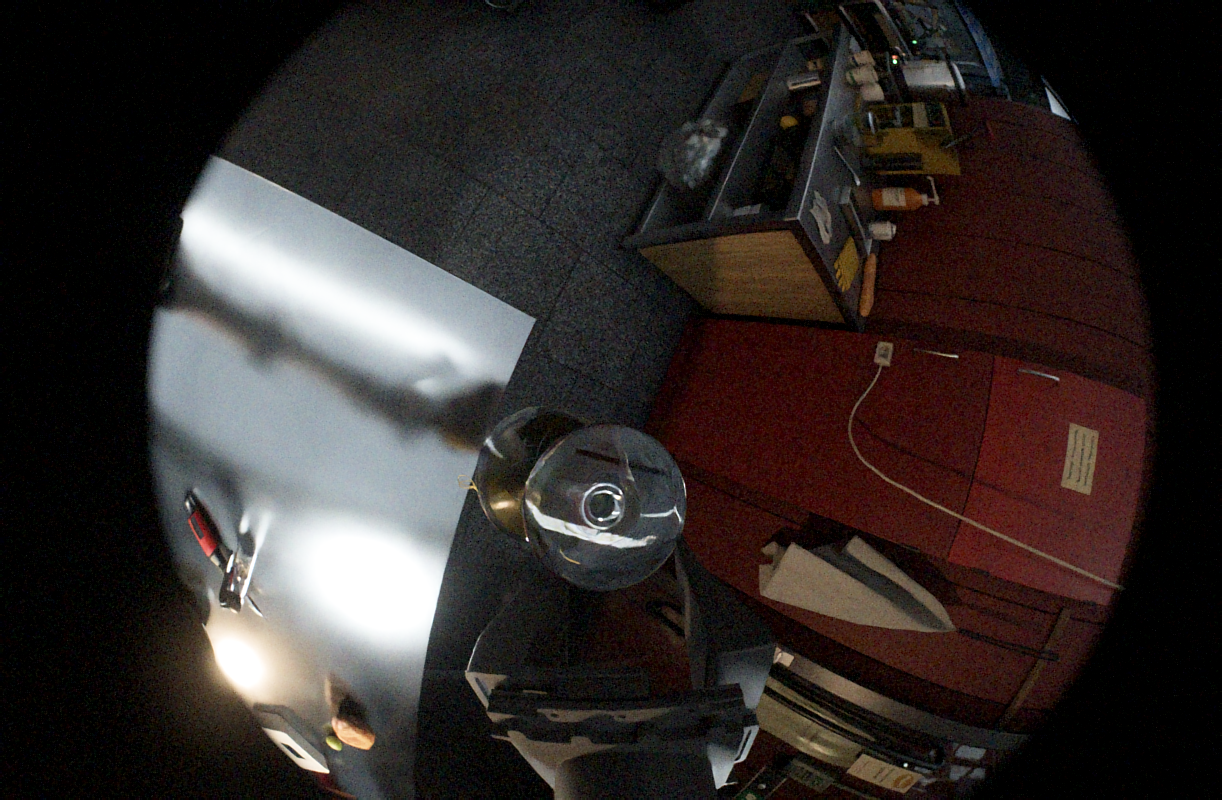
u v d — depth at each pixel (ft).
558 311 4.072
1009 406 2.219
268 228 0.530
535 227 3.651
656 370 5.221
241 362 0.559
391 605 0.969
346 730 0.636
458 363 1.044
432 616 1.082
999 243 2.792
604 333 4.540
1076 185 1.662
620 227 4.350
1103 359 1.605
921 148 2.913
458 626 3.824
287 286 0.630
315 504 0.777
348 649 0.836
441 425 1.041
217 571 0.451
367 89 1.898
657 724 0.277
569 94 3.393
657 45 3.885
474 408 1.105
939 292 3.313
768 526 3.944
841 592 2.642
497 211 3.329
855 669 2.660
